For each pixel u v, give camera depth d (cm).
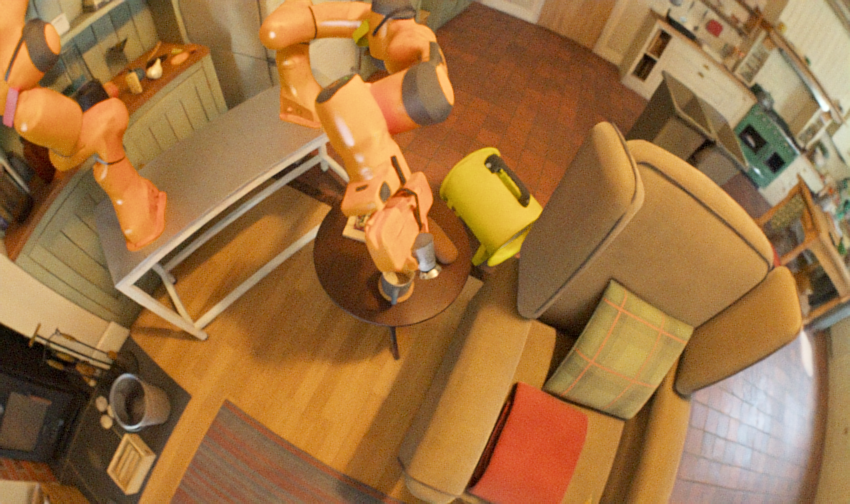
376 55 75.0
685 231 58.6
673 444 65.0
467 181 136.7
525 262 80.4
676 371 77.5
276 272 143.0
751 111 201.1
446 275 90.7
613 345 74.6
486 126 207.4
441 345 137.3
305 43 84.0
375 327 137.5
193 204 82.3
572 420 78.9
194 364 117.7
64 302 76.1
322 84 112.6
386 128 45.3
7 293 47.6
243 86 131.4
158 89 86.3
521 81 244.3
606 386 77.4
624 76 277.7
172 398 108.3
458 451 62.8
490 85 233.4
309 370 125.3
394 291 77.5
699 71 217.1
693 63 215.4
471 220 139.9
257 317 132.2
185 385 112.7
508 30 297.5
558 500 66.3
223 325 128.0
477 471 73.3
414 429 89.5
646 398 78.5
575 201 58.6
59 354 63.6
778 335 42.7
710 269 60.1
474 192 135.0
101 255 91.5
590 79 273.0
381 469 110.5
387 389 126.0
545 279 66.6
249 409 113.8
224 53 116.7
